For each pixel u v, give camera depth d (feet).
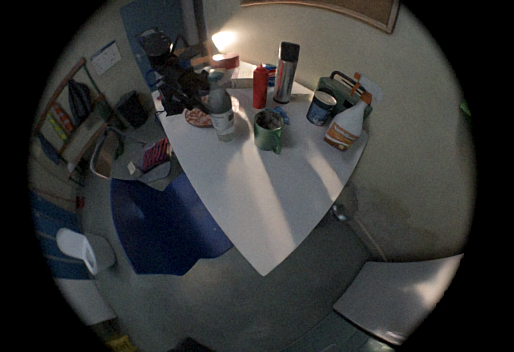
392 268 1.221
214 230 1.740
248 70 1.824
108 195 3.244
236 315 1.972
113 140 1.686
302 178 1.137
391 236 1.712
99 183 3.449
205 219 1.827
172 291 2.136
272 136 1.054
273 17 1.175
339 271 2.444
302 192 1.078
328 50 1.140
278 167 1.185
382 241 2.040
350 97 1.087
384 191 1.664
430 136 0.480
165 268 0.817
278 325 1.777
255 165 1.191
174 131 1.405
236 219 0.976
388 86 0.784
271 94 1.755
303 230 0.933
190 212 1.862
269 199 1.051
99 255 1.441
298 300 2.164
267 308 2.095
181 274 0.899
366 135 1.472
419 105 0.480
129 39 1.547
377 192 1.838
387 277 1.161
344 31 0.702
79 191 3.045
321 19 0.760
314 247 2.852
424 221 0.771
